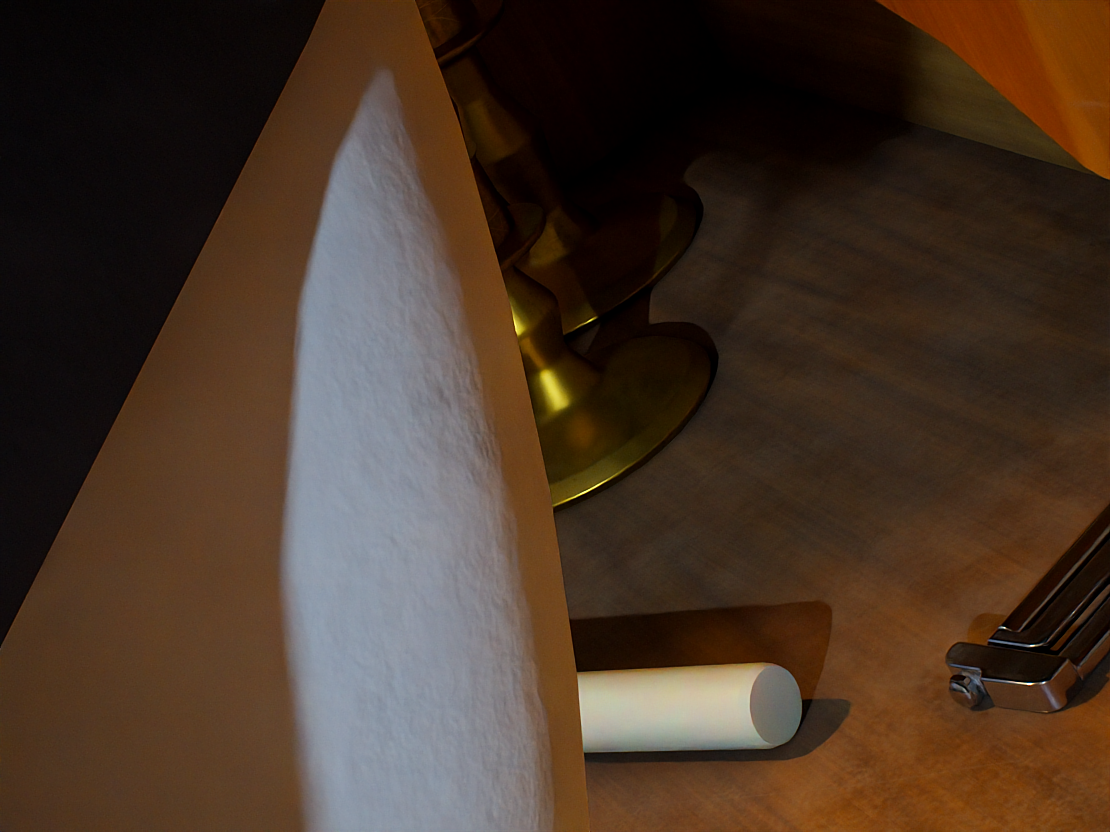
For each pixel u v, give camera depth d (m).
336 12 0.079
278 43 0.075
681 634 0.804
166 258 0.070
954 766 0.686
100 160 0.069
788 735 0.729
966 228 0.921
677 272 1.011
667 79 1.139
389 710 0.075
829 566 0.793
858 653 0.749
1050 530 0.749
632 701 0.747
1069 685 0.682
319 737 0.073
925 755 0.696
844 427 0.854
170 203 0.070
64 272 0.067
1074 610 0.697
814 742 0.726
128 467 0.070
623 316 1.004
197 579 0.071
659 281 1.013
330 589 0.074
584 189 1.124
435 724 0.076
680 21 1.135
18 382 0.065
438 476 0.077
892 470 0.818
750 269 0.982
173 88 0.072
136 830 0.070
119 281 0.068
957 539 0.770
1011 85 0.132
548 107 1.124
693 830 0.721
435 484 0.077
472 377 0.079
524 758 0.079
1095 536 0.720
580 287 1.016
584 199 1.115
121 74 0.071
